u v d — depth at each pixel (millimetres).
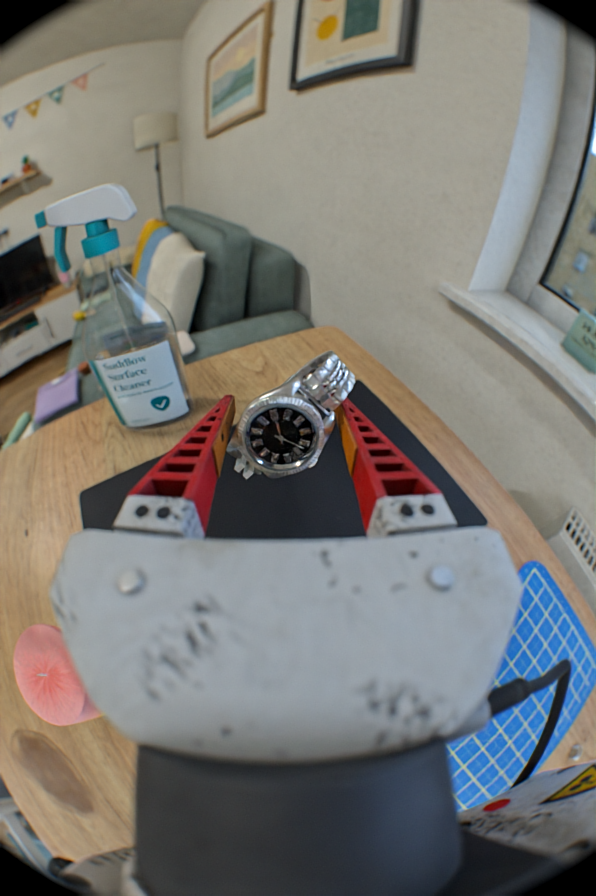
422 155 293
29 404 1320
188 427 330
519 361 354
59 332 1487
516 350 351
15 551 204
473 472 317
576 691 134
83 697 83
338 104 324
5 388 1413
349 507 279
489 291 407
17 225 923
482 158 220
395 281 509
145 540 57
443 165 278
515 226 303
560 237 285
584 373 279
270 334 723
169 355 260
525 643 186
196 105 755
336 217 549
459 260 365
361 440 108
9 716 86
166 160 1266
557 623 193
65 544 225
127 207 144
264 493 283
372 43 141
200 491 86
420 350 536
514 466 428
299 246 728
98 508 253
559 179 204
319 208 577
